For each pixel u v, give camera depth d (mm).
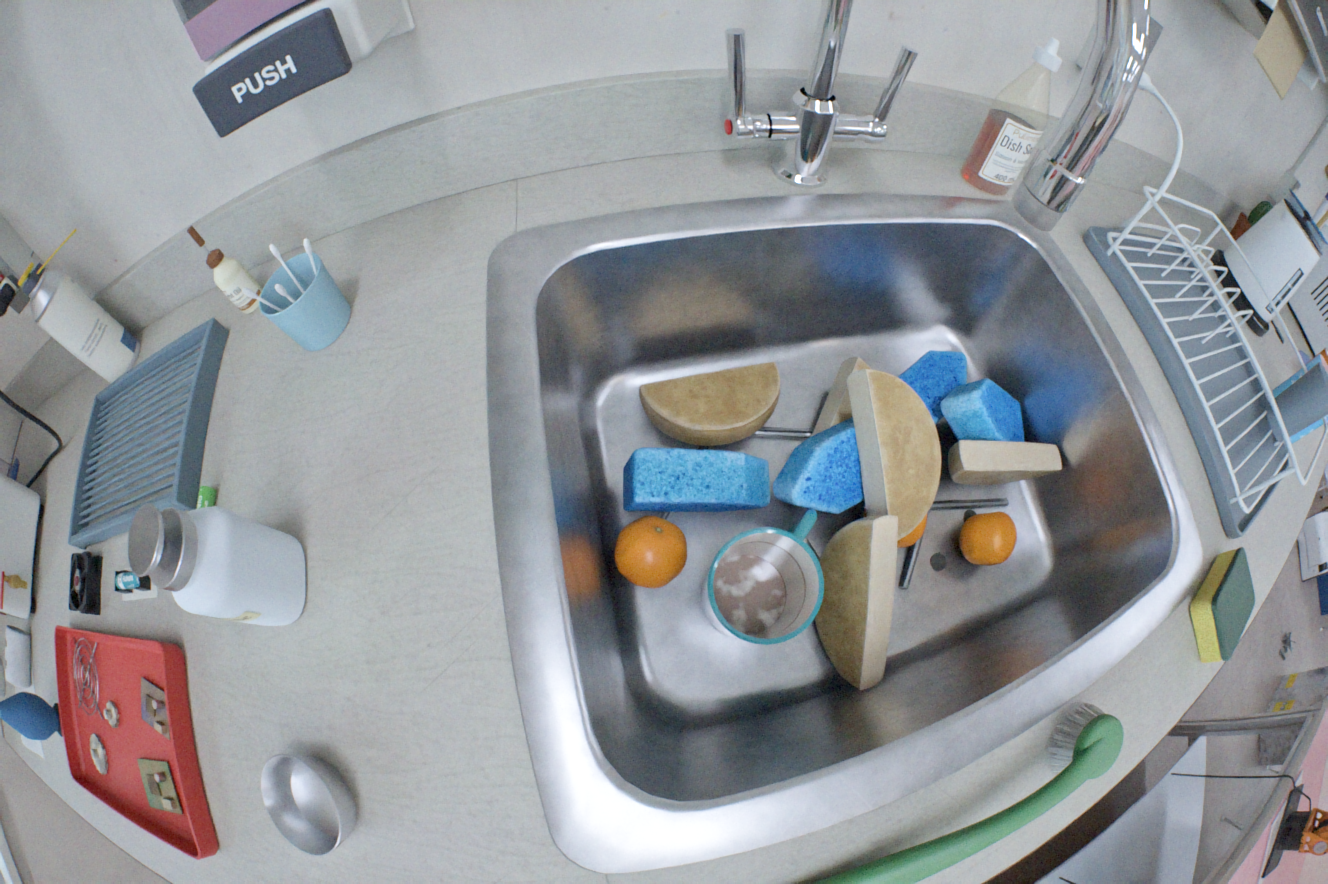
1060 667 201
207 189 255
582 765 191
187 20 117
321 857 149
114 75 102
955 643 347
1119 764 165
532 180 369
